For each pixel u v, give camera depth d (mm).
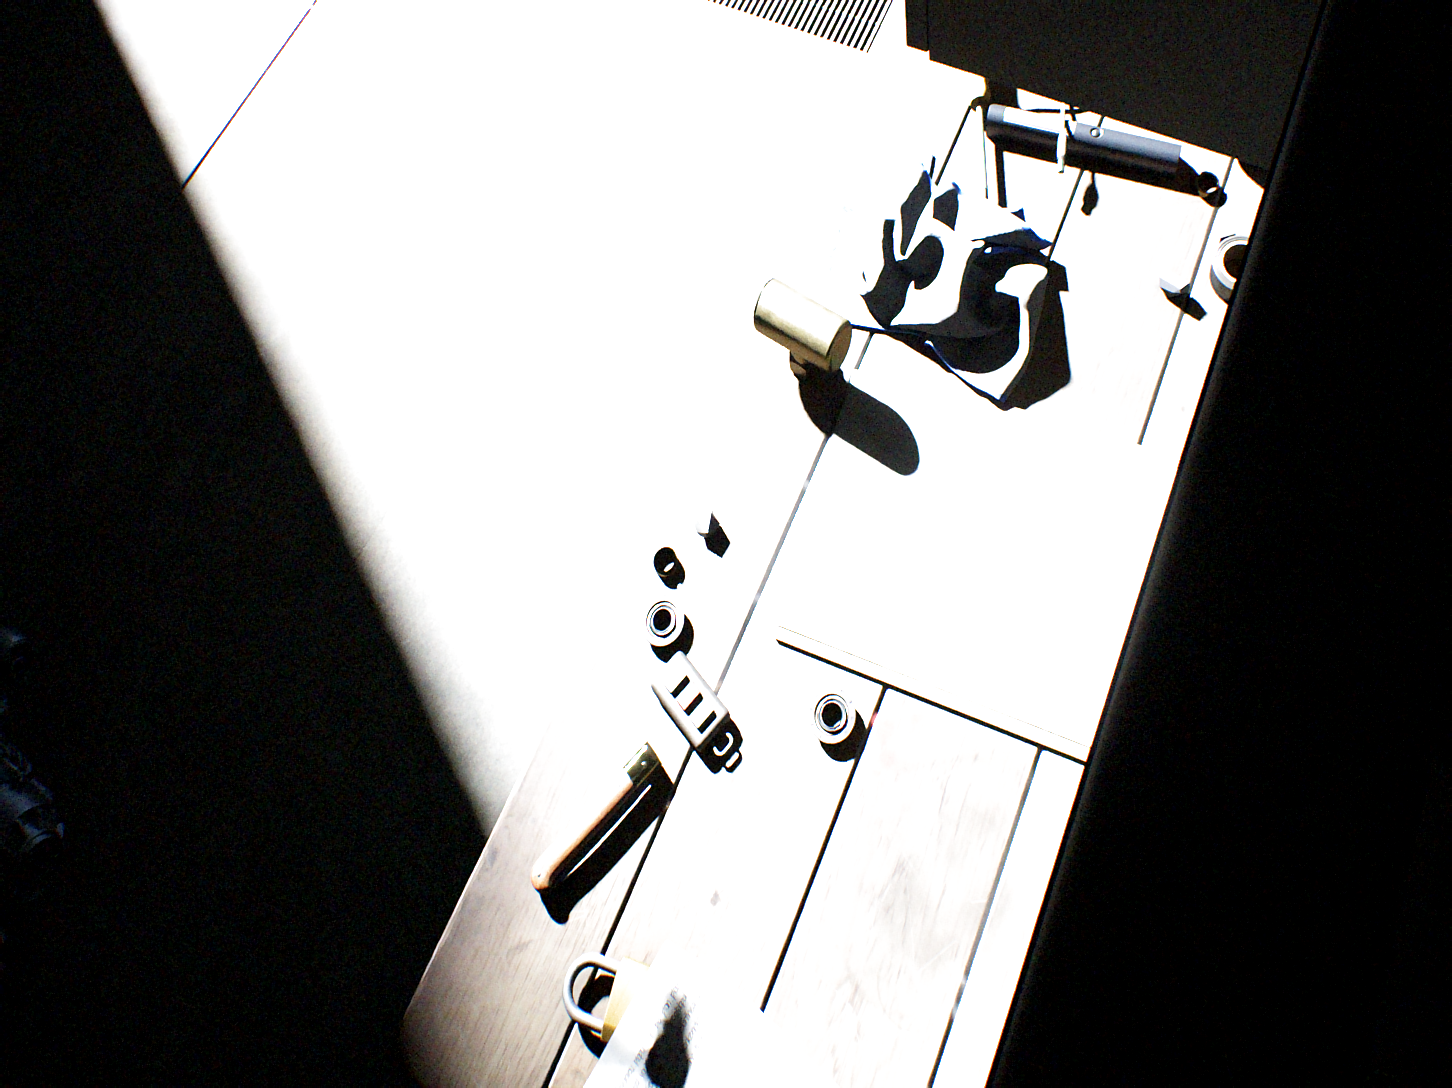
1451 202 166
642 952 912
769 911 909
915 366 1094
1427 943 281
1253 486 153
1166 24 653
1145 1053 128
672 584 1040
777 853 927
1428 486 150
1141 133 1165
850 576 1012
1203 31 644
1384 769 136
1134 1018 130
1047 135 1163
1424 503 149
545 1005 907
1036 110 1198
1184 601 149
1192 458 160
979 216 1124
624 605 1039
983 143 1168
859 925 894
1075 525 998
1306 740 139
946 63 756
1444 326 158
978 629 973
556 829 964
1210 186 1125
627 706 999
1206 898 134
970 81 1200
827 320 1051
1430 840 305
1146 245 1109
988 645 966
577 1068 884
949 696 954
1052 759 923
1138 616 154
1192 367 1047
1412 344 158
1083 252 1117
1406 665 141
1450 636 144
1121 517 994
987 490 1025
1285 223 170
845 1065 855
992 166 1177
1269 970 129
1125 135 1142
